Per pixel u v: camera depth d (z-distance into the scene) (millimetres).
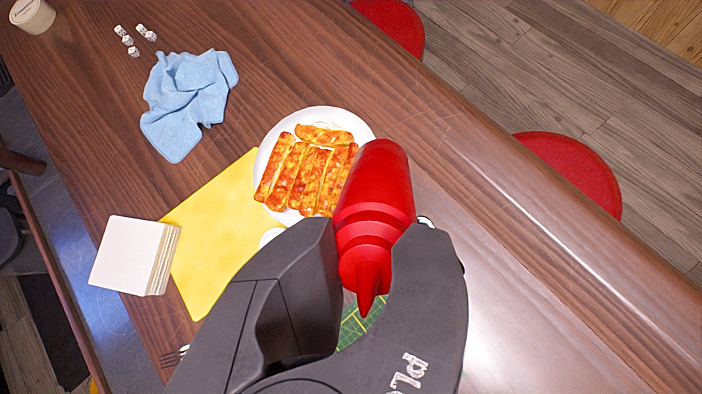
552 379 441
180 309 576
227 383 84
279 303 116
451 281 109
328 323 157
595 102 1579
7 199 2181
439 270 114
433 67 1807
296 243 133
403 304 100
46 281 1941
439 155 536
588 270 441
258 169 595
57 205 733
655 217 1399
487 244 503
